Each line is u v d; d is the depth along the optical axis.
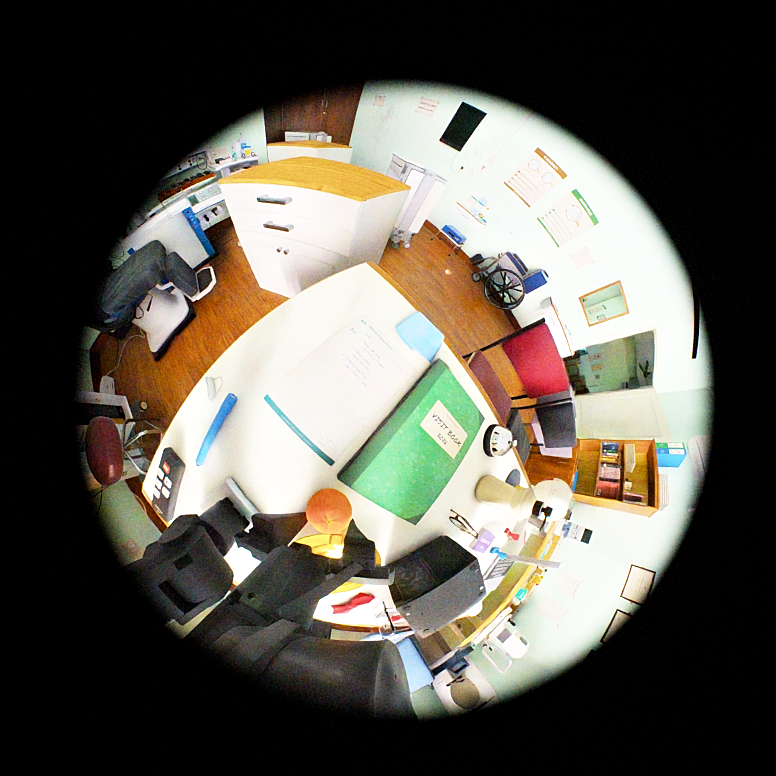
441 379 0.260
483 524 0.305
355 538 0.103
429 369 0.254
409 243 1.310
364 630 0.562
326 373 0.206
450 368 0.291
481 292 1.689
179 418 0.104
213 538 0.063
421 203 0.665
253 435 0.160
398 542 0.219
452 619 0.095
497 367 1.562
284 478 0.170
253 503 0.144
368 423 0.222
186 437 0.108
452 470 0.253
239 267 0.639
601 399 1.159
